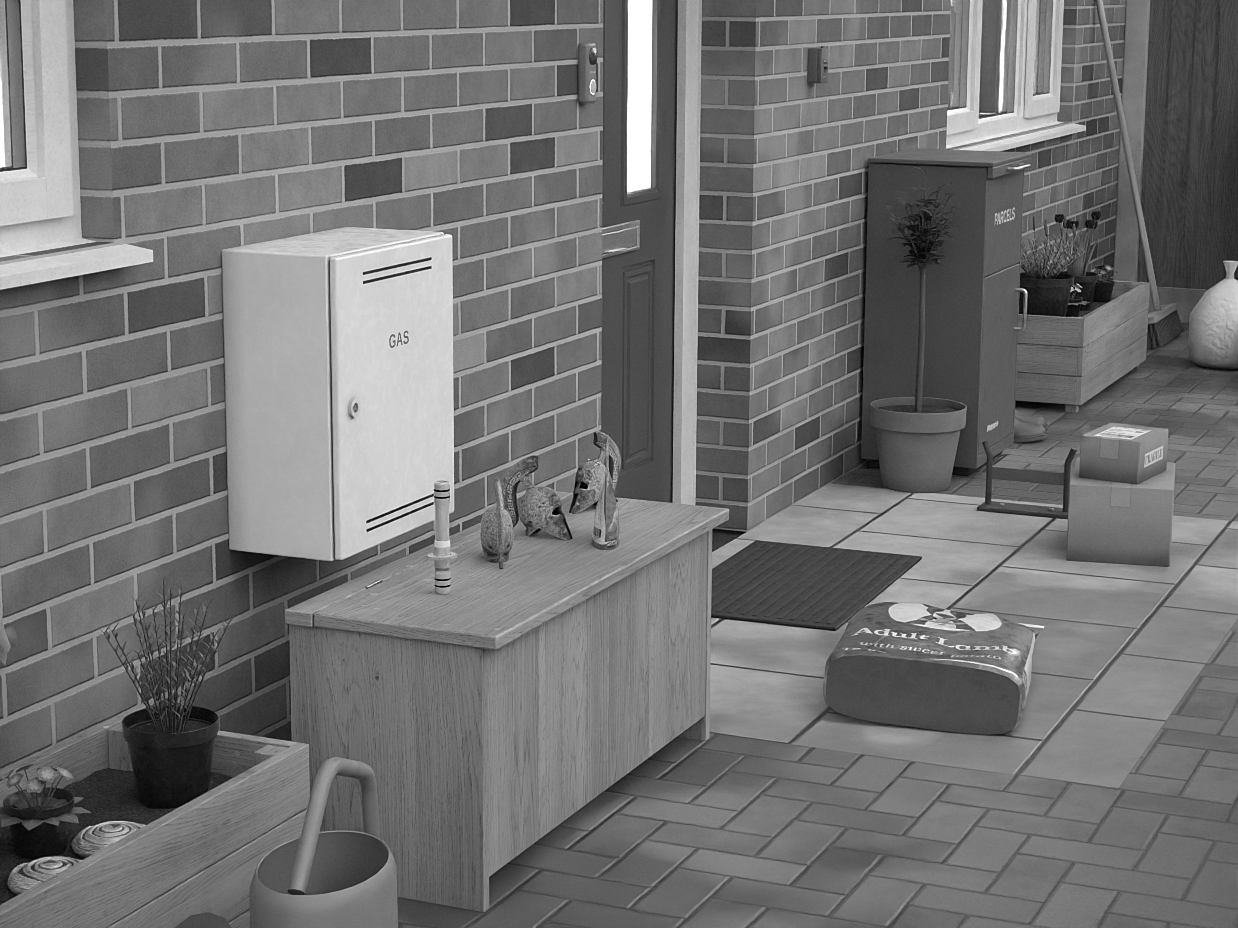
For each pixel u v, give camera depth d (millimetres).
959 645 4868
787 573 5932
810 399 6807
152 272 3781
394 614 3807
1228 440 7737
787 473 6678
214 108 3902
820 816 4244
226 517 4040
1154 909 3828
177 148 3815
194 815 3306
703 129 6260
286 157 4118
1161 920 3783
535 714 3920
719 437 6399
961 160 6988
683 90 6174
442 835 3803
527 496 4324
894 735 4701
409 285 4103
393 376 4078
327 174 4249
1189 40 10169
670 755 4571
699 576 4556
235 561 4078
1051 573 5990
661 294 6213
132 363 3752
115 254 3618
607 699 4194
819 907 3828
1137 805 4310
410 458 4160
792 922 3767
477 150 4776
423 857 3825
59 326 3571
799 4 6442
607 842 4110
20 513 3523
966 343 7054
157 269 3792
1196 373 9051
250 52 3986
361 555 4481
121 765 3654
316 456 3951
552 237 5133
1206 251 10301
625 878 3946
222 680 4072
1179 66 10202
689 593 4515
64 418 3602
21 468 3516
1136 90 10262
